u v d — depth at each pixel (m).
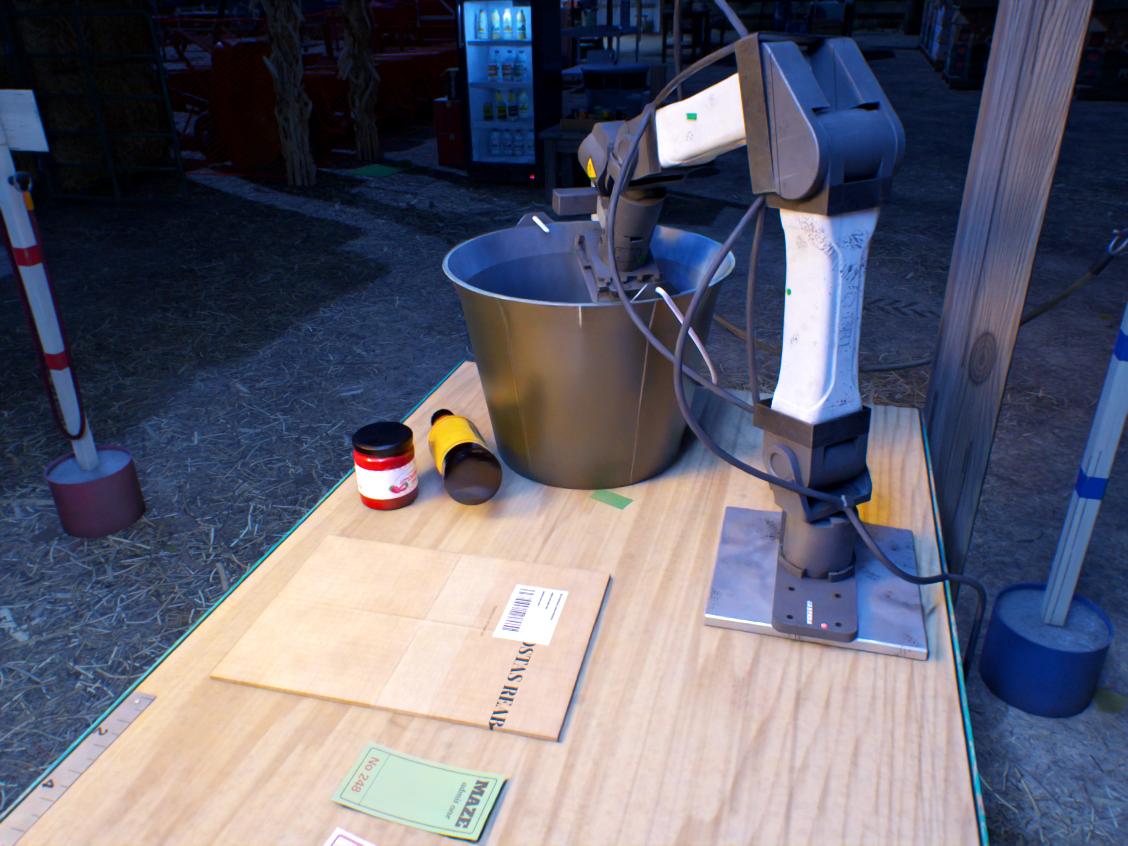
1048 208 5.385
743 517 0.911
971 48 10.617
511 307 0.870
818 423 0.741
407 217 5.461
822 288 0.706
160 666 0.745
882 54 15.591
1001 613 1.765
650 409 0.942
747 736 0.665
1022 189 1.089
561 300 1.141
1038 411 2.920
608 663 0.739
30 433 2.902
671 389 0.946
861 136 0.665
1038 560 2.185
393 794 0.622
